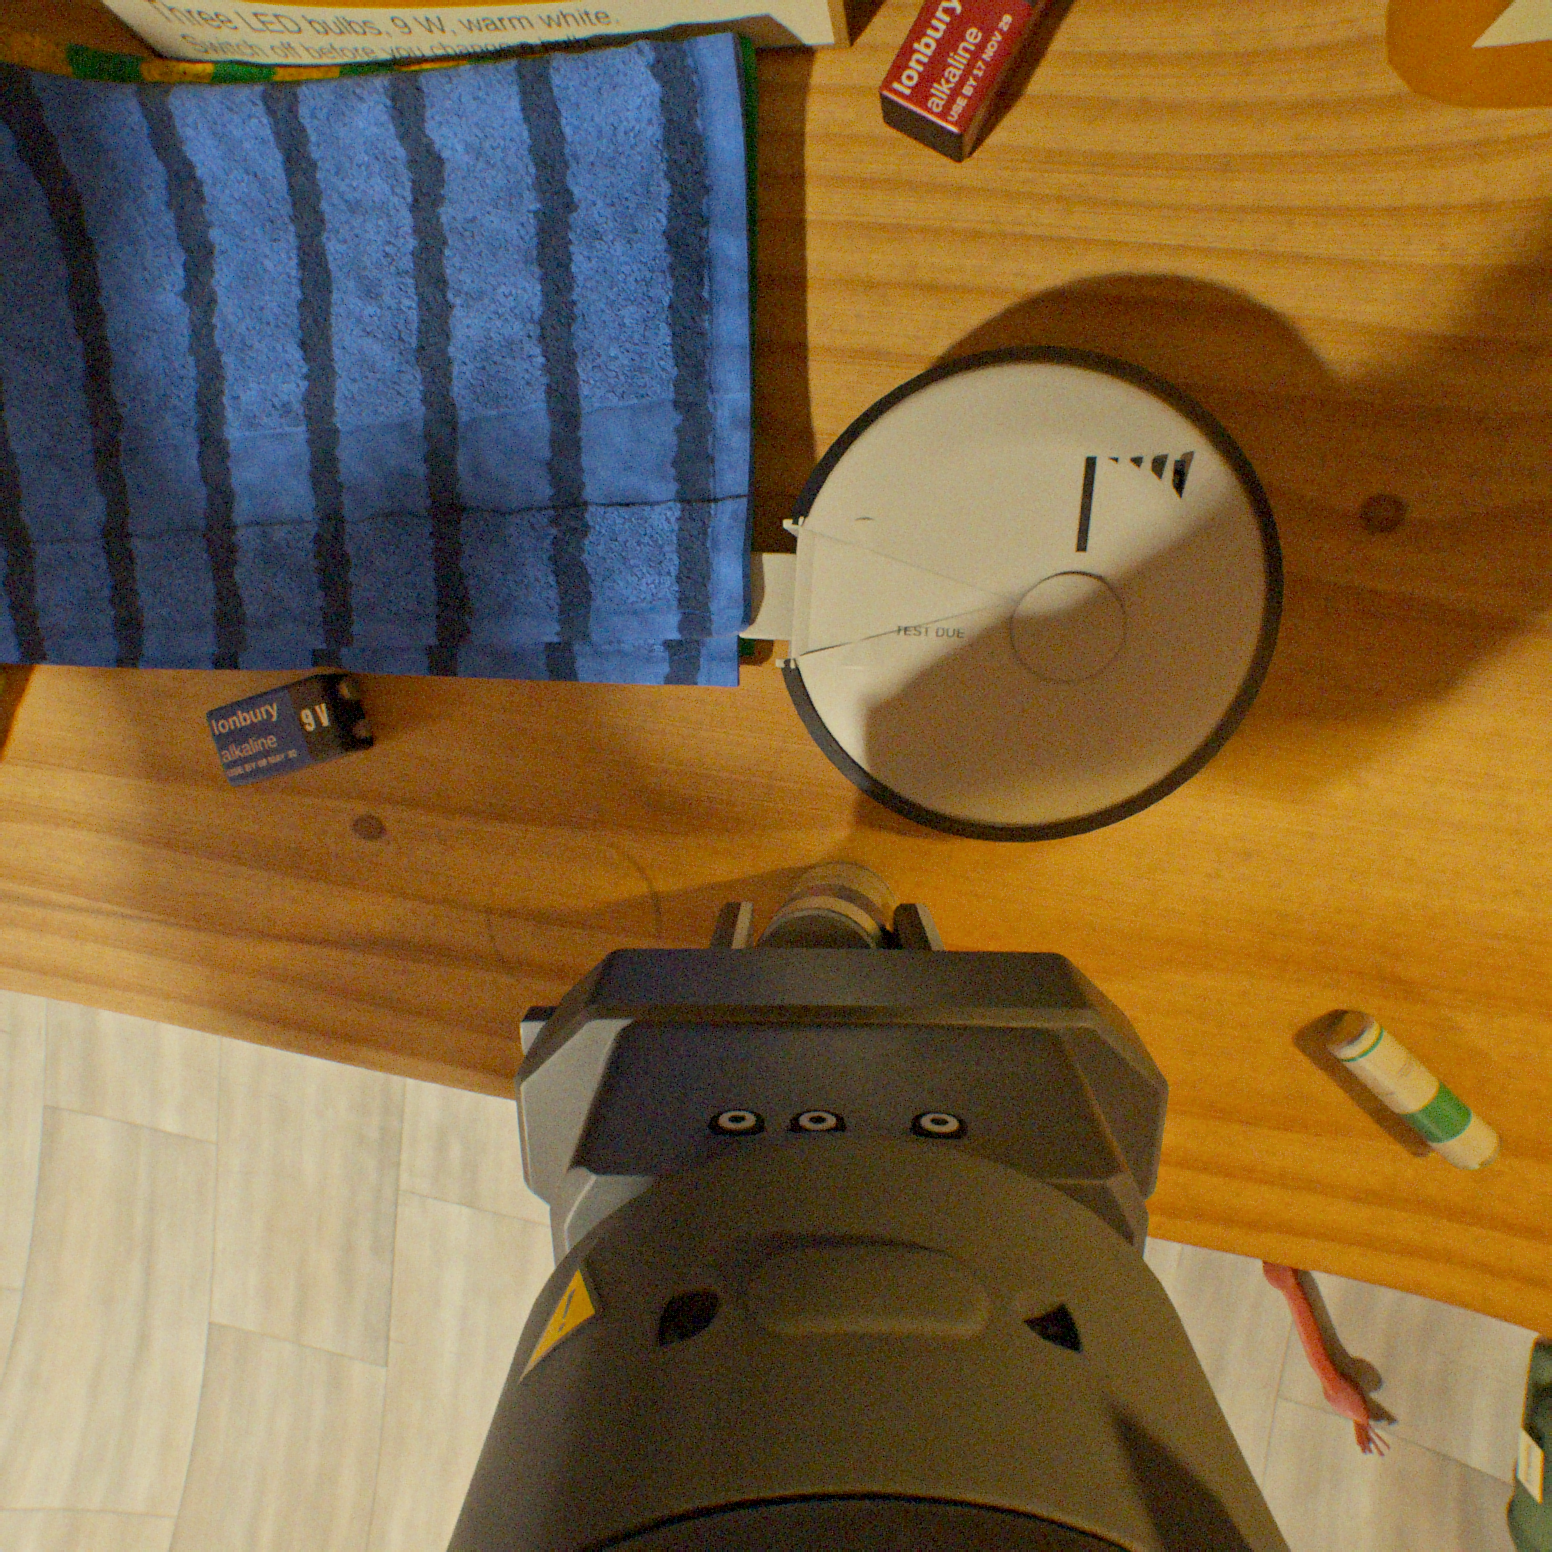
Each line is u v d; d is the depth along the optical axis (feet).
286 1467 4.872
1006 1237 0.322
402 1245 4.587
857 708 0.790
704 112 0.813
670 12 0.801
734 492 0.851
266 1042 1.082
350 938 1.044
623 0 0.790
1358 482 0.813
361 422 0.912
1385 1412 3.851
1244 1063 0.891
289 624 0.953
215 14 0.866
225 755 0.979
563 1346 0.318
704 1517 0.232
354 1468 4.803
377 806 1.018
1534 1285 0.871
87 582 0.989
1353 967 0.863
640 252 0.846
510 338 0.876
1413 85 0.759
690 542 0.868
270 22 0.861
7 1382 5.074
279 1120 4.622
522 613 0.908
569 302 0.863
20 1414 5.079
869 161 0.850
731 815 0.949
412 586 0.924
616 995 0.566
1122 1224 0.431
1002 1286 0.300
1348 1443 3.893
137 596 0.980
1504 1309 0.878
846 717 0.796
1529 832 0.823
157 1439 4.979
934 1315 0.278
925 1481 0.233
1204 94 0.797
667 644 0.900
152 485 0.961
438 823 1.008
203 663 0.994
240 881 1.059
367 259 0.891
